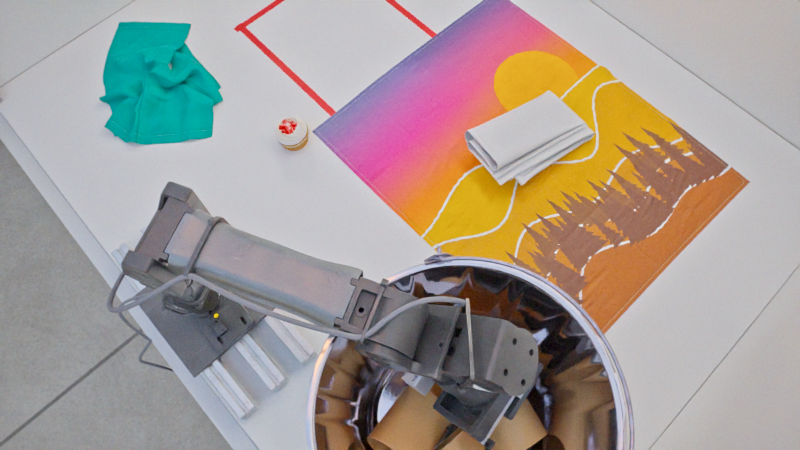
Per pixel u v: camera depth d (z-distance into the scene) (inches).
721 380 32.24
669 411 33.74
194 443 63.11
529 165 38.36
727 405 28.67
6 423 64.18
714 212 38.75
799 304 31.54
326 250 38.12
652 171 40.07
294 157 40.98
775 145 40.80
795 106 38.53
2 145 78.90
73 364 66.74
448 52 44.45
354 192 39.80
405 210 39.16
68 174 40.74
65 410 64.67
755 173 39.92
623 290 36.69
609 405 20.07
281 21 46.01
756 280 36.84
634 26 44.69
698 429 29.30
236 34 45.56
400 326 17.96
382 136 41.53
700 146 40.81
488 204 39.23
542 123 39.76
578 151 40.78
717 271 37.12
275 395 34.46
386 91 43.09
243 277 18.21
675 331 35.62
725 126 41.48
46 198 40.13
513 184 39.82
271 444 33.36
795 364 25.91
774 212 38.72
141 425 63.93
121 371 66.35
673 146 40.83
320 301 18.08
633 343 35.37
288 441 33.42
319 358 20.32
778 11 34.95
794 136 40.21
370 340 17.91
